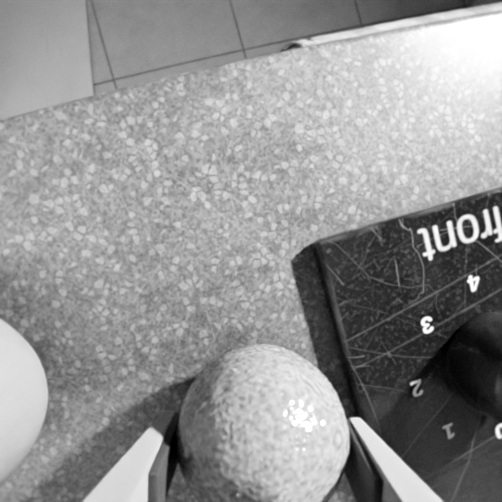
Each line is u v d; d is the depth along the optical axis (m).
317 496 0.090
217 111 0.123
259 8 1.009
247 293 0.129
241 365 0.101
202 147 0.123
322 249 0.126
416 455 0.137
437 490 0.140
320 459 0.089
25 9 0.909
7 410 0.084
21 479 0.122
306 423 0.090
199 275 0.126
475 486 0.143
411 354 0.134
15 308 0.118
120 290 0.123
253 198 0.127
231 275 0.128
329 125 0.129
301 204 0.130
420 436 0.137
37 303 0.119
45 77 0.929
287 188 0.128
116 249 0.121
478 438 0.141
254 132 0.125
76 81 0.942
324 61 0.127
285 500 0.085
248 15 1.006
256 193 0.127
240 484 0.086
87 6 0.943
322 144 0.129
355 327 0.129
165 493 0.094
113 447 0.126
